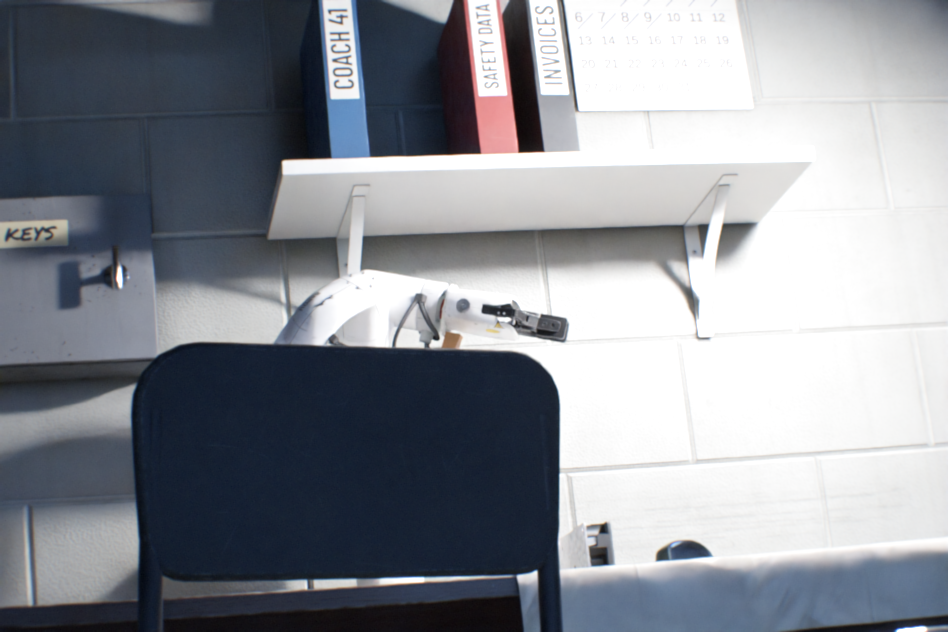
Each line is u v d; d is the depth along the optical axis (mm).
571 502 3018
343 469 1678
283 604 2161
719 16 3319
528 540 1742
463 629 2418
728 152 2939
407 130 3156
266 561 1638
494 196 2973
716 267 3180
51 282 2878
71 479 2887
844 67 3339
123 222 2926
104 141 3058
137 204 2939
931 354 3201
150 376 1618
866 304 3207
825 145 3285
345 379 1691
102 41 3110
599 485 3030
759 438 3101
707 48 3295
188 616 2138
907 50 3373
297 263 3053
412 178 2868
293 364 1672
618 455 3051
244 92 3126
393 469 1698
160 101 3096
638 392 3089
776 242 3213
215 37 3147
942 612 2283
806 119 3294
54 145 3042
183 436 1623
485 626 2413
